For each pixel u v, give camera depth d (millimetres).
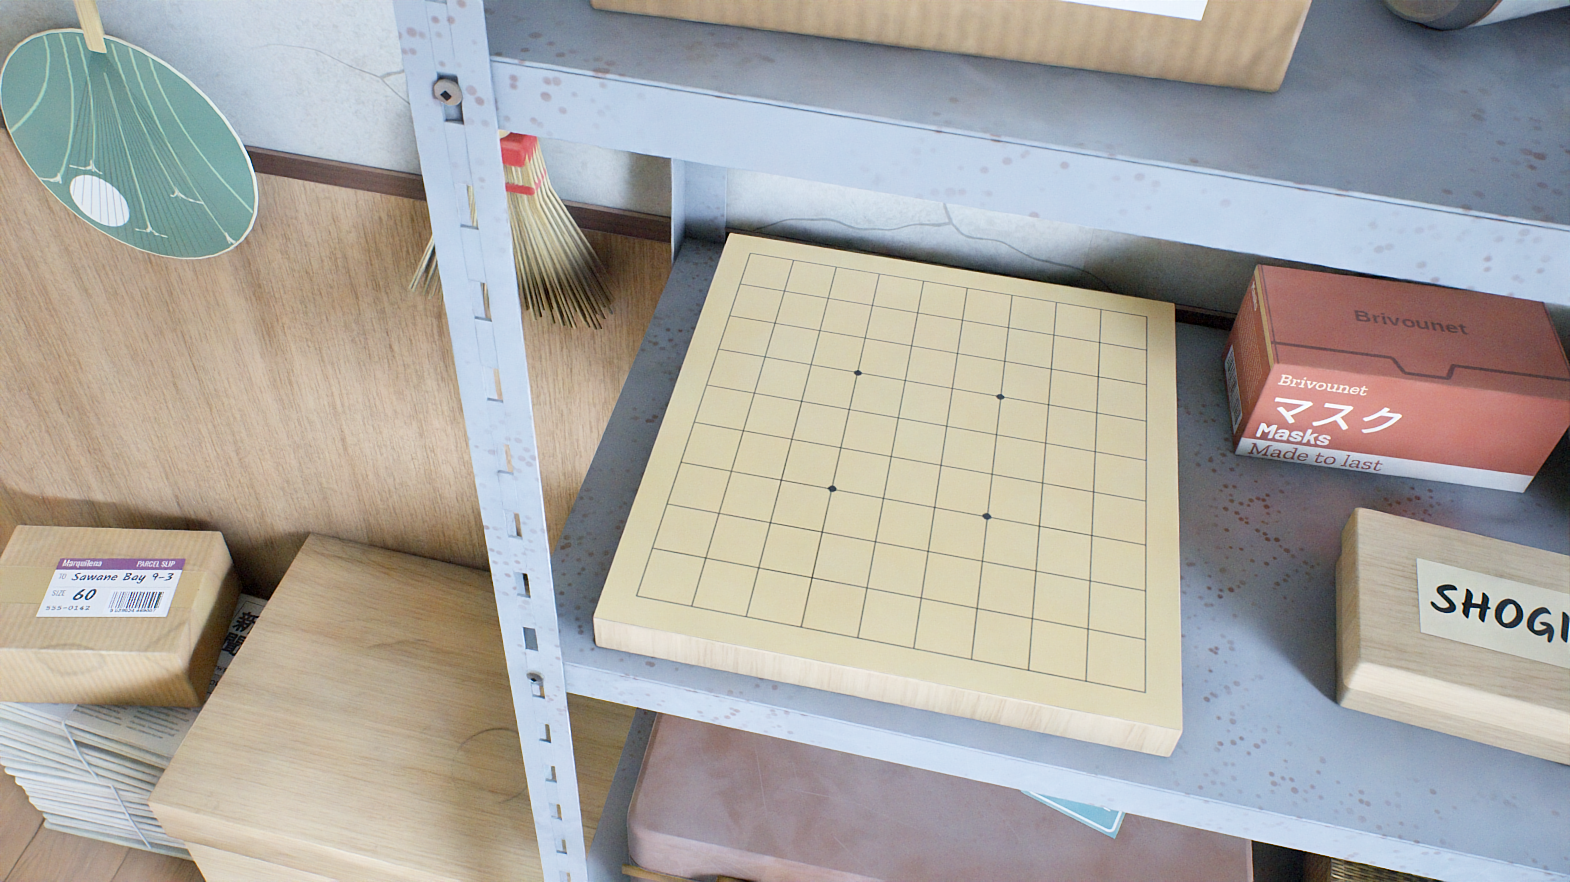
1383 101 493
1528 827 724
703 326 931
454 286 572
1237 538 855
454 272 566
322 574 1424
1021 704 735
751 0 499
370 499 1399
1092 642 761
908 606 773
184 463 1426
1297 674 786
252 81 1046
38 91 1043
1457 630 751
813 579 783
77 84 1030
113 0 1020
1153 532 819
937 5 489
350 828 1228
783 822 993
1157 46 486
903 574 789
